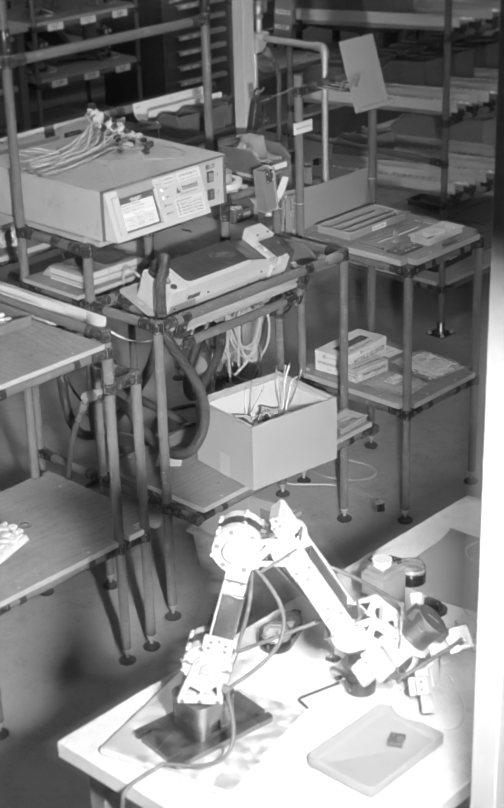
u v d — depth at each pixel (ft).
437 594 10.229
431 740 8.787
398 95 21.911
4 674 14.481
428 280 21.732
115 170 14.783
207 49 16.217
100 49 29.912
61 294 14.870
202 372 18.751
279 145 16.311
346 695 9.220
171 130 17.353
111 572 15.778
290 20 21.871
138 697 9.252
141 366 21.134
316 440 15.191
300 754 8.715
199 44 31.132
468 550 10.745
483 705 6.832
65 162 14.919
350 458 18.425
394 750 8.711
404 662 8.521
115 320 22.736
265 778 8.528
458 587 10.303
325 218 17.058
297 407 15.594
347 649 8.425
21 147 16.306
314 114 33.605
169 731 8.809
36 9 28.392
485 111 21.284
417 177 22.138
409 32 37.308
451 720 8.970
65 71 29.096
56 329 13.605
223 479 15.094
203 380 16.352
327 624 8.411
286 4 21.861
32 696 14.149
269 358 21.284
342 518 16.996
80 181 14.469
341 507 16.962
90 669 14.523
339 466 18.240
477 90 21.834
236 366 18.751
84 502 14.727
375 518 17.063
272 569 16.115
